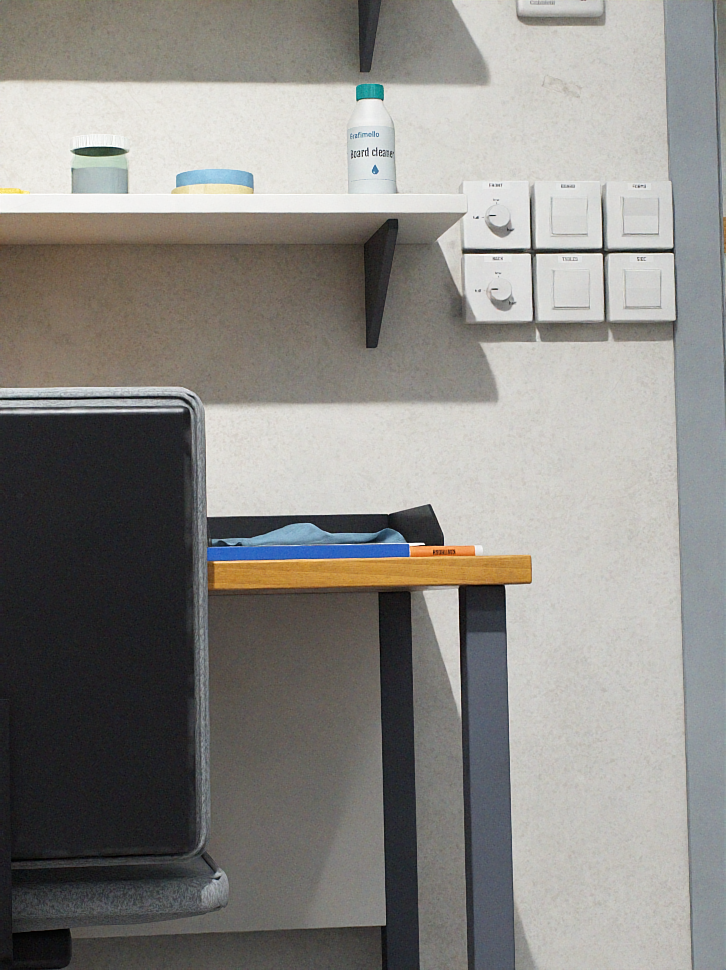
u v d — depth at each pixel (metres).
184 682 2.220
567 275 3.053
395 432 3.050
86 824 2.212
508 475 3.068
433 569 2.361
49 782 2.206
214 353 3.024
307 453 3.034
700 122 3.114
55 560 2.200
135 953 2.973
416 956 2.943
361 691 2.945
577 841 3.057
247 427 3.025
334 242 3.036
